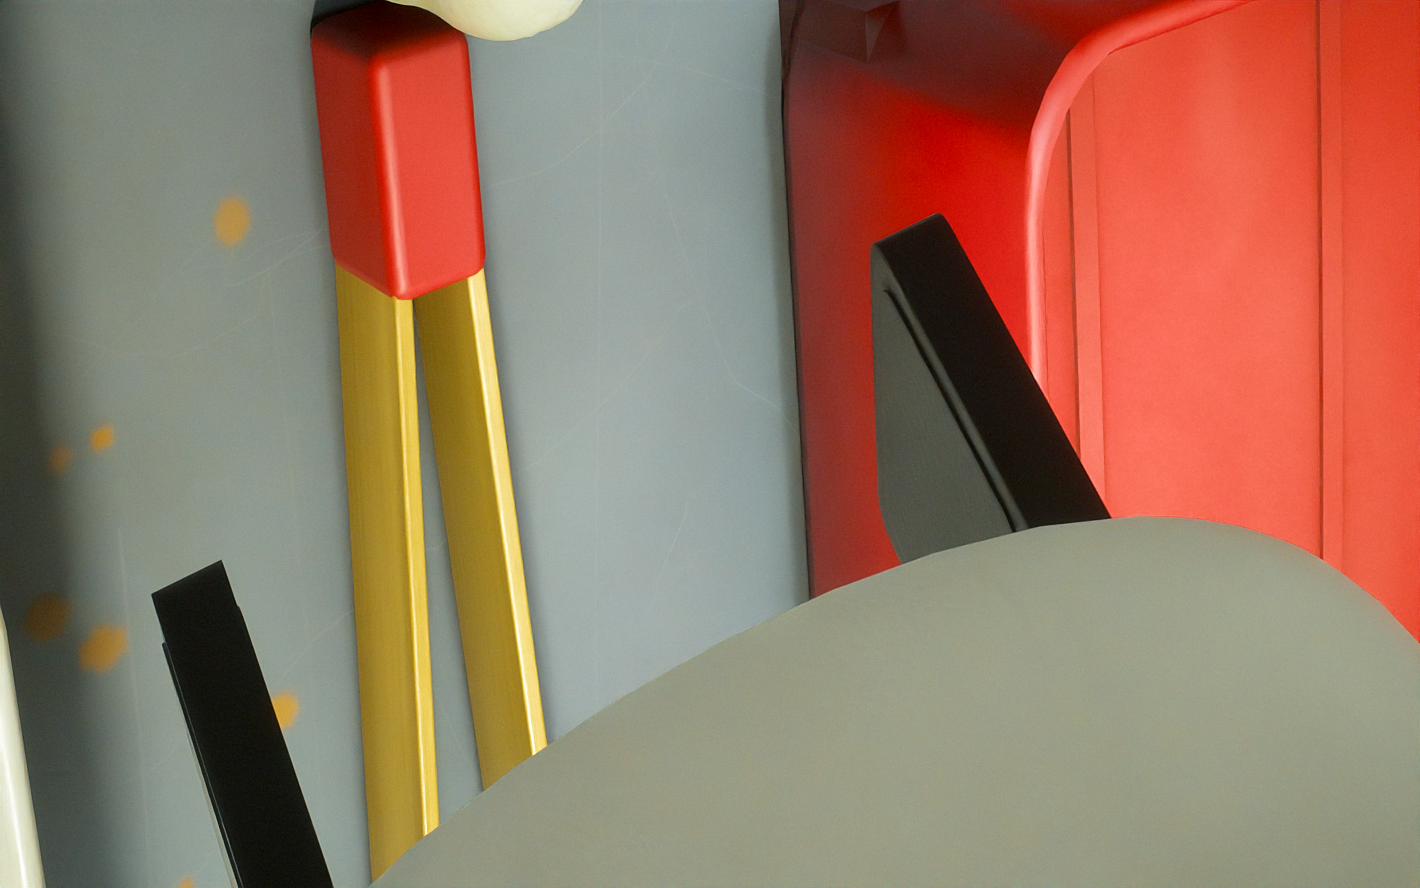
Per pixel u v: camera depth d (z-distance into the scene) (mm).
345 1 302
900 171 316
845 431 337
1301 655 128
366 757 321
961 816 118
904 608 126
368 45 290
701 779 121
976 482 151
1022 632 125
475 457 310
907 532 166
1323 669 128
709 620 349
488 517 312
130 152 291
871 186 322
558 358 328
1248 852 118
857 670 124
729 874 118
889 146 317
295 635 315
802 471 352
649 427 337
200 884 314
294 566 313
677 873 118
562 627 336
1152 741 121
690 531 344
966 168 307
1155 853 118
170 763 309
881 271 157
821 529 346
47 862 302
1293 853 119
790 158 335
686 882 118
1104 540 131
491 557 314
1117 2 306
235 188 299
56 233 288
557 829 122
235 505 307
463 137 295
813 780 120
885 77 318
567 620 336
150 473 300
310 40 300
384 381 301
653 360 335
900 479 165
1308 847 120
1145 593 128
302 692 317
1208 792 120
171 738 308
